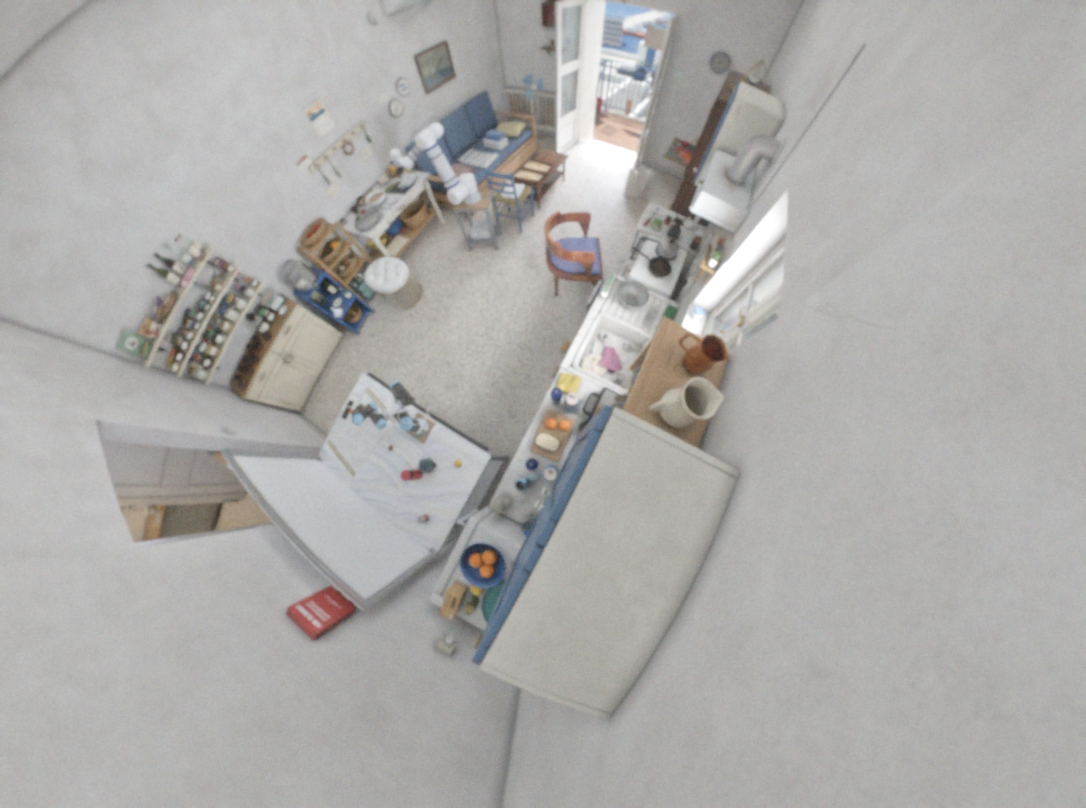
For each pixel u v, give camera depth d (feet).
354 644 2.455
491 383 8.881
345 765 1.103
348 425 5.897
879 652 0.381
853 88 1.049
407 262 9.993
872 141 0.907
